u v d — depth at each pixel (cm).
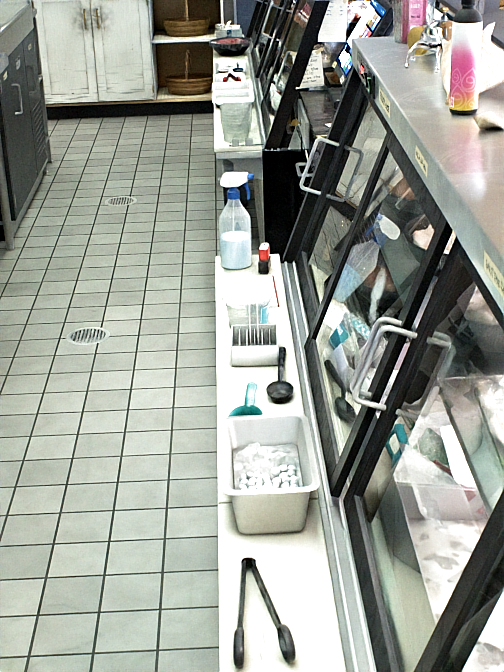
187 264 507.9
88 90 761.8
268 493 180.4
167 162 665.6
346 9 397.3
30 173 584.9
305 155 396.4
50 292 482.1
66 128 750.9
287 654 159.3
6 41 532.6
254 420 203.3
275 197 424.5
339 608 171.8
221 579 176.2
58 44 748.5
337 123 292.7
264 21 520.9
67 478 342.3
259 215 468.1
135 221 566.5
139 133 732.0
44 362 418.2
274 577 176.2
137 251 525.8
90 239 543.5
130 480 340.1
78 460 351.9
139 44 750.2
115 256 520.6
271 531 186.4
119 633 275.2
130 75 758.6
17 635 275.7
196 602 285.3
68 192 616.2
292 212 427.2
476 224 152.3
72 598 288.4
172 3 782.6
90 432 368.1
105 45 749.8
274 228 429.6
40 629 277.5
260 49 582.6
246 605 170.1
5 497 333.6
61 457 354.0
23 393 395.5
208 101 774.9
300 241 305.9
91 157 681.4
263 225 444.9
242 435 204.1
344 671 156.1
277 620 162.0
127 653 268.4
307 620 166.4
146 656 267.2
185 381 400.0
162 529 315.6
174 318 452.1
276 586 174.1
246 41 587.1
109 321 451.4
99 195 609.2
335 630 164.1
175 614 281.2
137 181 631.4
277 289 286.0
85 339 445.0
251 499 182.6
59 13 740.2
